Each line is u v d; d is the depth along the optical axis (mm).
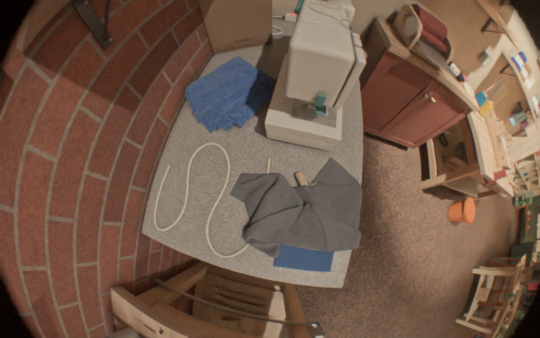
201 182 422
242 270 364
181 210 402
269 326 712
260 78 463
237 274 848
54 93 80
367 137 1274
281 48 564
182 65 415
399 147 1256
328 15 213
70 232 142
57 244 102
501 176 348
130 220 337
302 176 407
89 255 184
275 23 630
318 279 357
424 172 1193
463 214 845
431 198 1125
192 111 481
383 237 1057
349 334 833
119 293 228
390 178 1180
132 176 336
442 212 1082
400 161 1220
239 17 423
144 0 161
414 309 833
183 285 537
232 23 442
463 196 1113
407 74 569
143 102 318
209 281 788
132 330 185
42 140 77
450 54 329
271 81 478
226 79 475
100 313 155
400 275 958
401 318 823
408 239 1039
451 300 766
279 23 631
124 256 303
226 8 375
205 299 744
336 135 364
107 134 234
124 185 310
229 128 455
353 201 405
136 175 351
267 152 444
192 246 377
